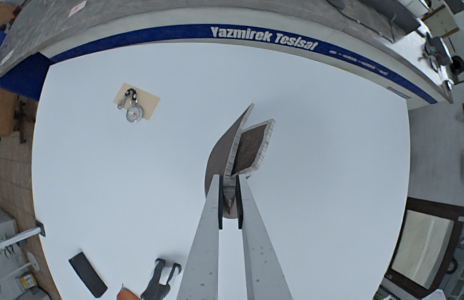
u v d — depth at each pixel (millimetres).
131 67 406
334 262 425
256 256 55
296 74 432
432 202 772
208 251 57
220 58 421
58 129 385
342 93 440
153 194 402
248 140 145
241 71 423
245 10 384
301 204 422
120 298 331
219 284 403
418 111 984
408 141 460
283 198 420
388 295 914
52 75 384
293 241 418
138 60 408
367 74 604
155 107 407
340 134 435
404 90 613
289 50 571
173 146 408
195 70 416
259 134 137
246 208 78
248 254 57
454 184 535
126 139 401
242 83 422
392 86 626
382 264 440
